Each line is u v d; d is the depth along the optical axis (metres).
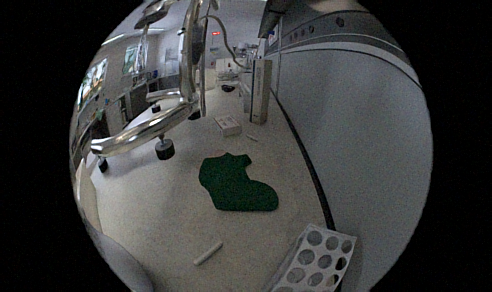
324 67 0.227
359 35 0.074
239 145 0.382
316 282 0.100
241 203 0.226
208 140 0.395
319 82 0.262
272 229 0.199
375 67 0.082
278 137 0.428
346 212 0.159
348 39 0.110
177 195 0.237
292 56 0.435
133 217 0.168
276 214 0.223
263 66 0.370
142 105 2.996
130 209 0.180
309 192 0.262
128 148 0.221
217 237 0.182
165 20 1.694
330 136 0.234
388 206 0.073
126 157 0.303
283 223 0.208
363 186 0.133
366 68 0.103
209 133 0.427
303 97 0.369
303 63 0.340
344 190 0.177
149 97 0.536
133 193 0.214
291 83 0.480
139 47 0.217
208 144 0.379
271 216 0.219
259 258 0.158
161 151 0.297
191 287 0.097
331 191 0.215
